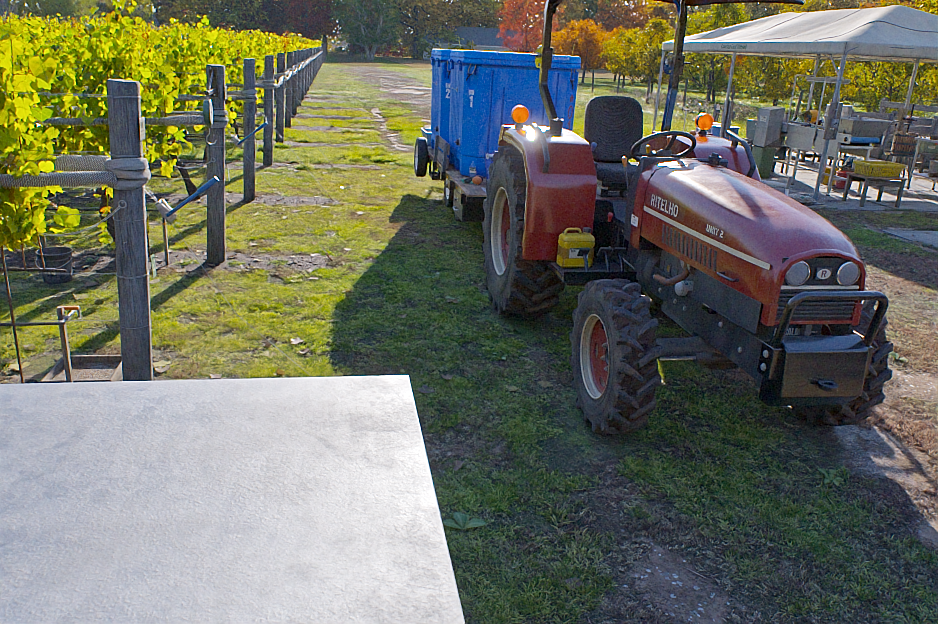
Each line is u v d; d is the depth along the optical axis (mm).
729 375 4643
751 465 3609
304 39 33938
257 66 13511
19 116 3247
